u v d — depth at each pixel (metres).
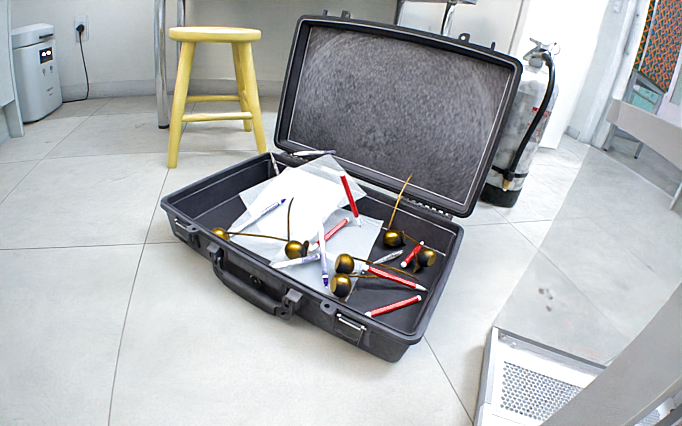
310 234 0.646
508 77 0.545
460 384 0.415
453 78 0.593
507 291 0.599
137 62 1.305
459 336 0.490
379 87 0.667
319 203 0.751
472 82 0.579
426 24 1.614
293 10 1.399
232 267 0.503
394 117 0.672
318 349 0.438
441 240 0.649
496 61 0.531
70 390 0.300
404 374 0.421
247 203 0.705
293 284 0.428
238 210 0.677
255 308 0.480
